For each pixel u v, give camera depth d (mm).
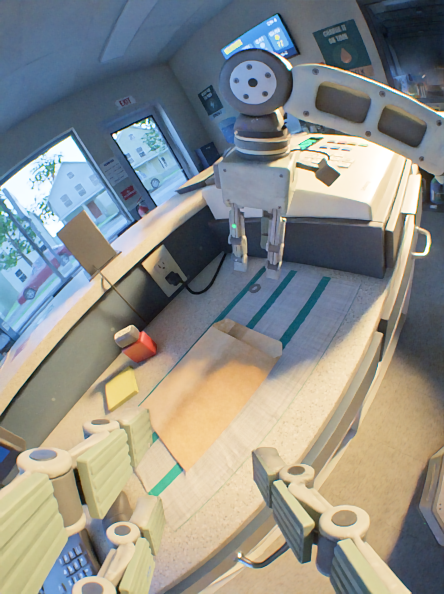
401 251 359
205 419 289
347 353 272
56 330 375
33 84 1001
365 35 890
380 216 274
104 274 427
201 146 3049
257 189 228
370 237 282
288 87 140
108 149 2220
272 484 74
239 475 217
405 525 424
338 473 737
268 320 378
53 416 401
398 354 980
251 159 214
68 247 404
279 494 61
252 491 197
